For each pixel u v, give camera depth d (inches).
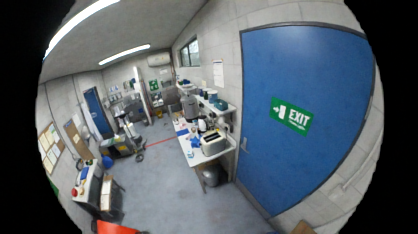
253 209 43.68
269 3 12.94
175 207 48.95
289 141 22.02
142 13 27.23
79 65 35.40
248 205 46.88
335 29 4.48
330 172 10.47
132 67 122.62
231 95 41.04
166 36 76.67
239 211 44.48
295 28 11.88
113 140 82.58
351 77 5.40
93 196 31.17
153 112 164.33
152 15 32.65
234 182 63.02
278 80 21.11
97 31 19.61
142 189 58.12
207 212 46.27
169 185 64.05
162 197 54.73
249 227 33.66
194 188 62.28
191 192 59.49
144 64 129.86
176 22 50.47
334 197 6.41
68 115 32.89
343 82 7.33
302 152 18.49
